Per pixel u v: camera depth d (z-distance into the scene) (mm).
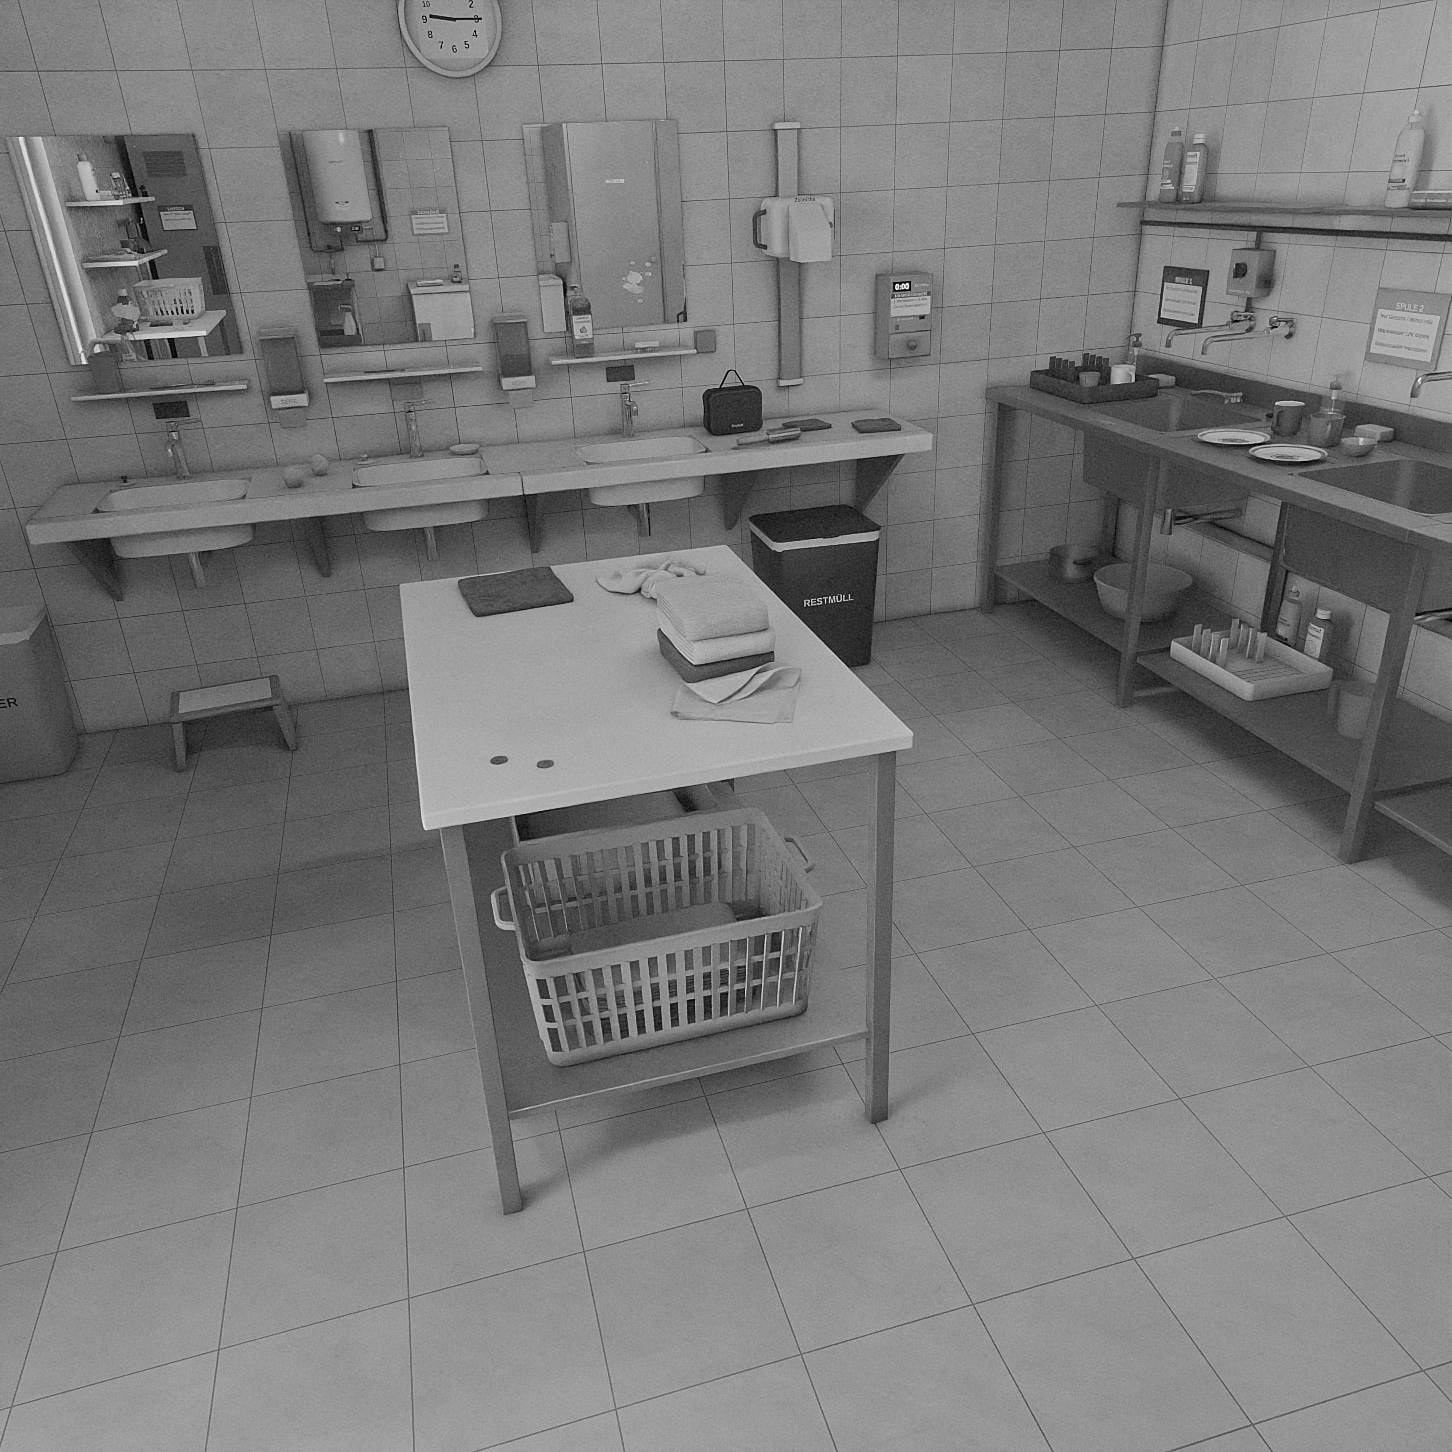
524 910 2654
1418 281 3315
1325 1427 1760
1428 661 3473
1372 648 3668
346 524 4087
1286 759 3615
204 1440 1810
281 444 3926
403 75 3600
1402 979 2664
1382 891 2972
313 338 3823
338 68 3548
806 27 3849
